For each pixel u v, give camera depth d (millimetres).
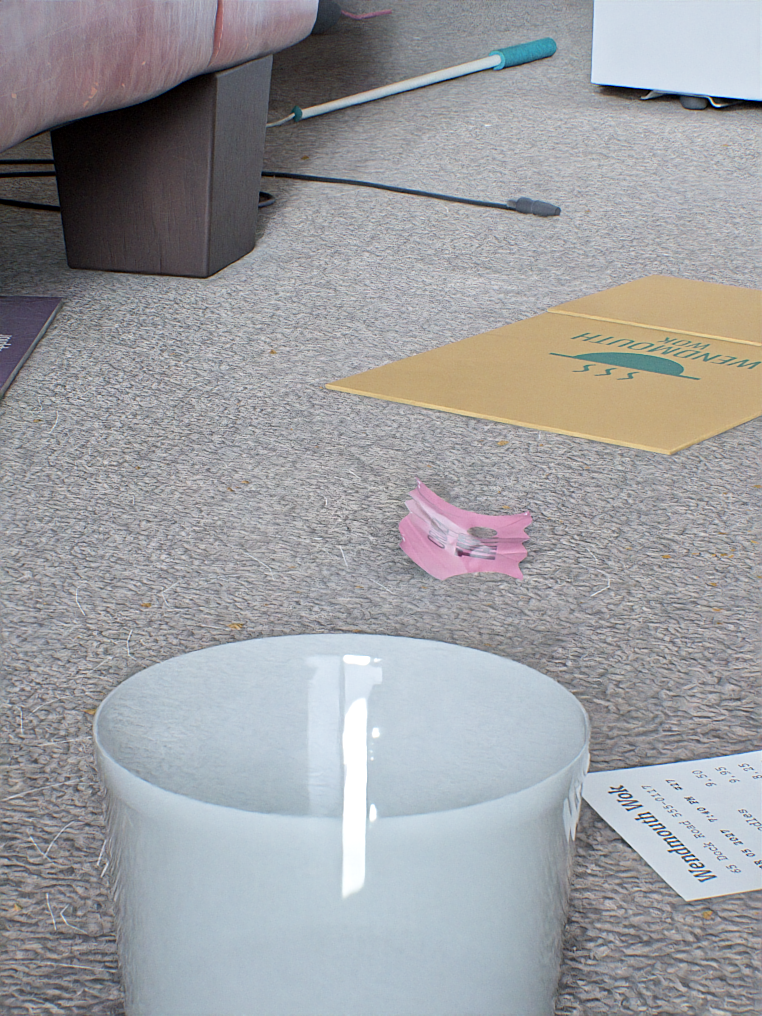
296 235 1515
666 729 782
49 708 791
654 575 922
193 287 1374
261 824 711
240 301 1343
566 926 653
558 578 917
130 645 846
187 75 1254
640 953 639
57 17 1083
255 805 723
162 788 734
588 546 953
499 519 979
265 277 1401
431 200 1630
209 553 939
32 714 786
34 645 845
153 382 1178
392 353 1238
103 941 642
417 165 1757
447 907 663
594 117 1979
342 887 673
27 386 1168
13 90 1046
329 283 1388
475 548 941
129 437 1088
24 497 1003
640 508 1000
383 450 1074
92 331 1274
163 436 1091
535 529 972
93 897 666
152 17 1186
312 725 781
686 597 899
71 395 1154
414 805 725
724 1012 611
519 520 974
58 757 754
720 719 790
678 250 1487
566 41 2442
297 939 644
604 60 2027
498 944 643
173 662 831
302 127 1912
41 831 704
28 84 1061
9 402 1141
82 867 683
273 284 1384
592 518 987
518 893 671
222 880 676
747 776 742
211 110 1356
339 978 625
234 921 653
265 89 1435
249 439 1088
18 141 1071
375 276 1407
